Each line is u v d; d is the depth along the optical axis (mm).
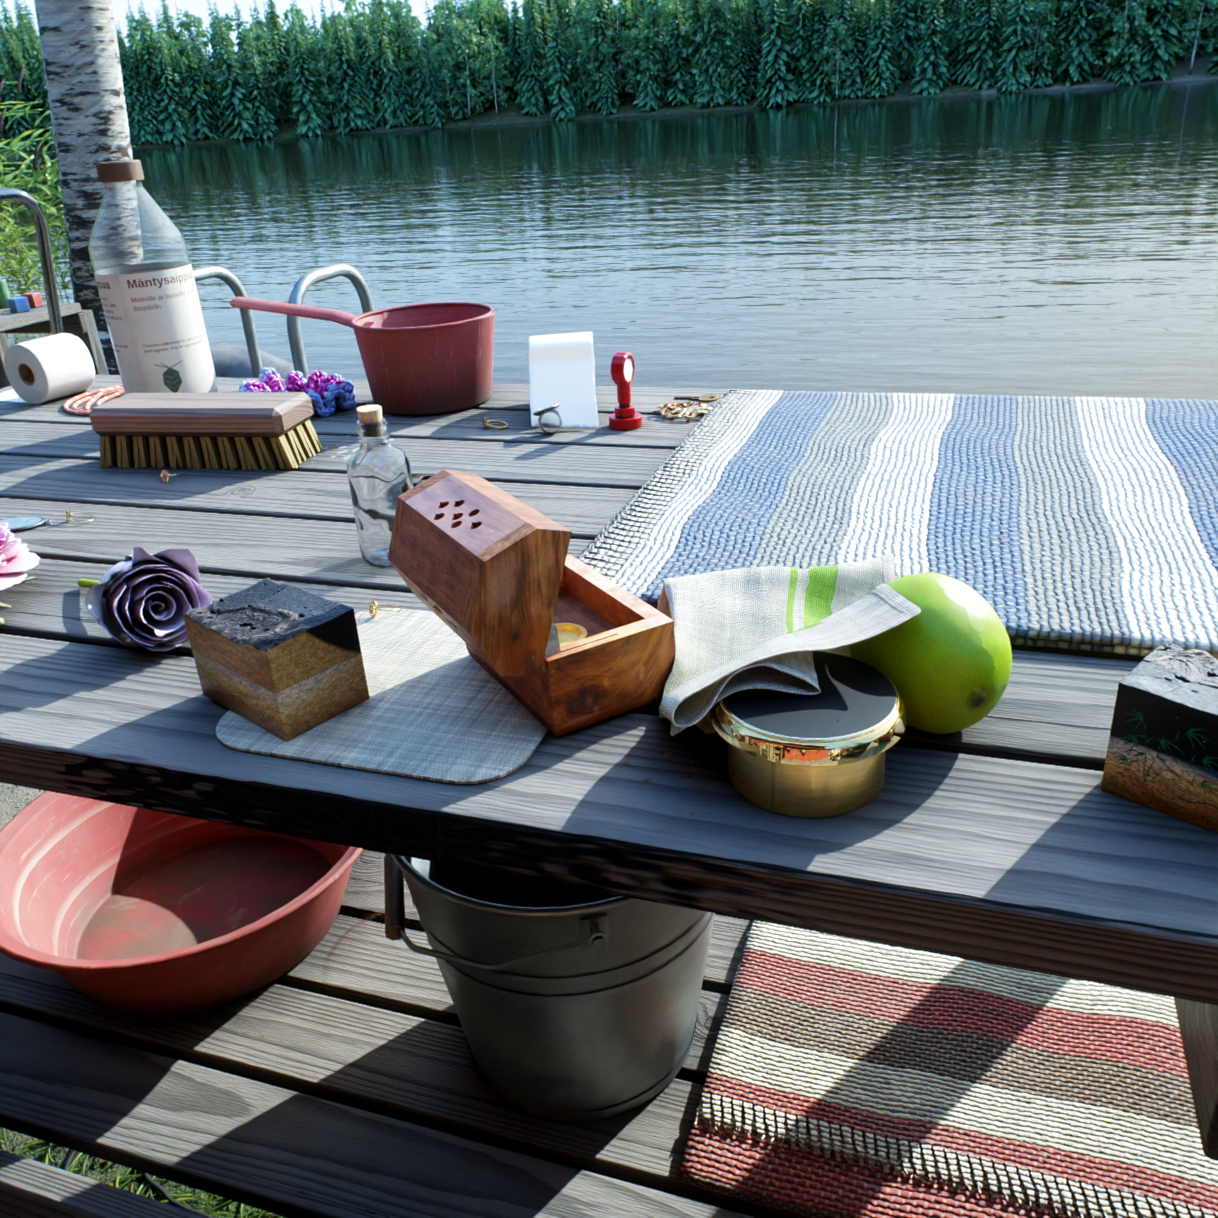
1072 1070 857
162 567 580
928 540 640
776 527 674
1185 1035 423
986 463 764
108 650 590
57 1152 1239
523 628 444
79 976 932
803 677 423
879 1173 789
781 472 773
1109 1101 828
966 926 373
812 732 399
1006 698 488
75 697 542
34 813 1098
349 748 478
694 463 804
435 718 497
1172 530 632
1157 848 387
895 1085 855
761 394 981
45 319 3109
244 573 685
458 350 993
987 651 429
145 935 1085
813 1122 828
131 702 534
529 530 431
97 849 1147
